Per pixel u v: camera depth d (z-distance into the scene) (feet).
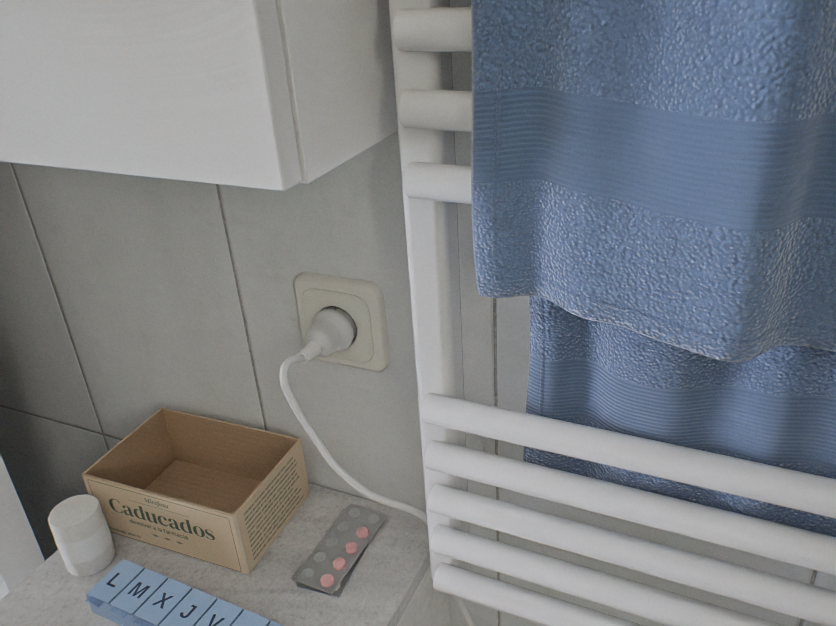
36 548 2.405
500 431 1.591
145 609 1.946
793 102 0.978
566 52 1.123
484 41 1.154
